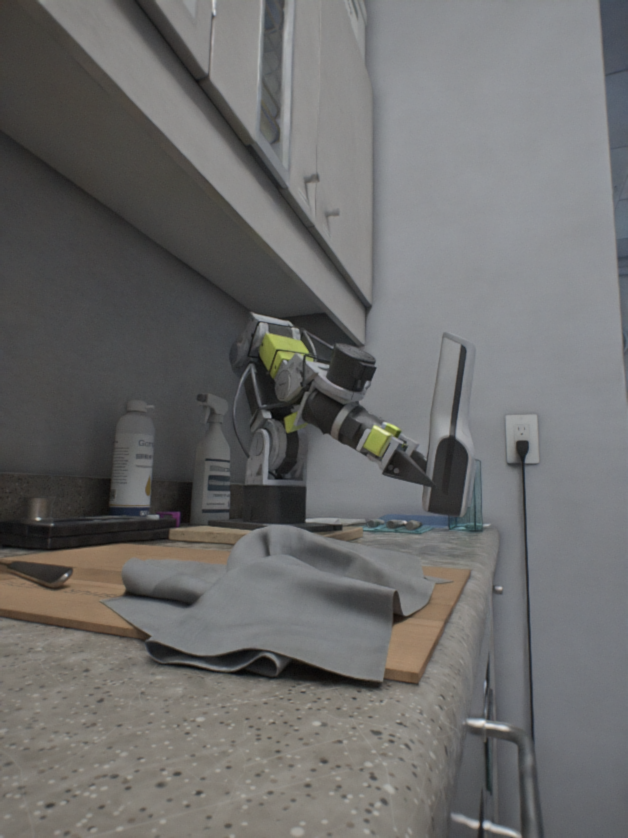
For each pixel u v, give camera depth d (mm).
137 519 699
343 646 218
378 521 1045
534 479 1144
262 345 801
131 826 109
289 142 838
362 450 582
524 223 1235
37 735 148
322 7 1029
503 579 1138
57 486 758
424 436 1250
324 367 697
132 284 955
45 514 597
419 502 1232
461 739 194
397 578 329
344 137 1148
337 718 163
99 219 882
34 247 757
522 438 1157
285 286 1228
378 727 158
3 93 643
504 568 1140
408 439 670
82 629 259
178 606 289
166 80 563
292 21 870
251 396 819
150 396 994
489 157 1292
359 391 647
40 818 111
